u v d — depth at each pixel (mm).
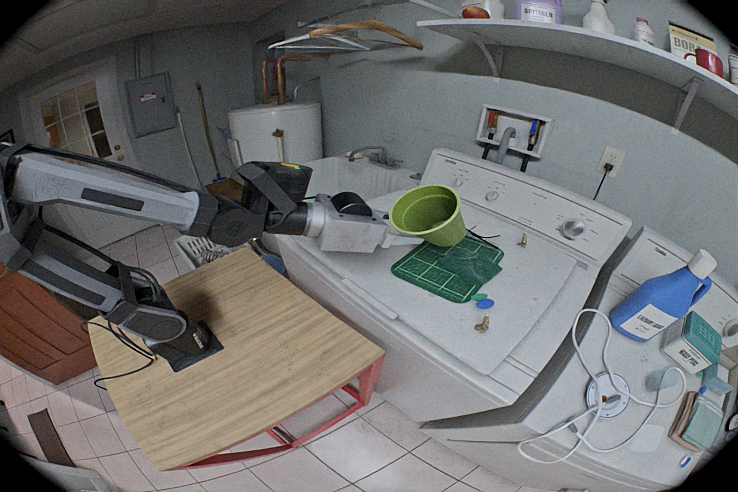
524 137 753
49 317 612
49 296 599
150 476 380
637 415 205
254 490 501
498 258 576
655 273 455
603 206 567
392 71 954
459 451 651
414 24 703
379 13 744
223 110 1915
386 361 592
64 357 689
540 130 695
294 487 556
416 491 553
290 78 1485
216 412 251
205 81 1602
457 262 529
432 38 714
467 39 584
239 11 1039
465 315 444
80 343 778
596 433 208
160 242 1970
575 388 305
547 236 681
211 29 1214
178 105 1611
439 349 407
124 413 201
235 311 415
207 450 191
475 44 631
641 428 169
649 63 216
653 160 459
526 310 447
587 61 419
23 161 76
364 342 378
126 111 1326
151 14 576
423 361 437
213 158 2098
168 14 694
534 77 589
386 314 450
